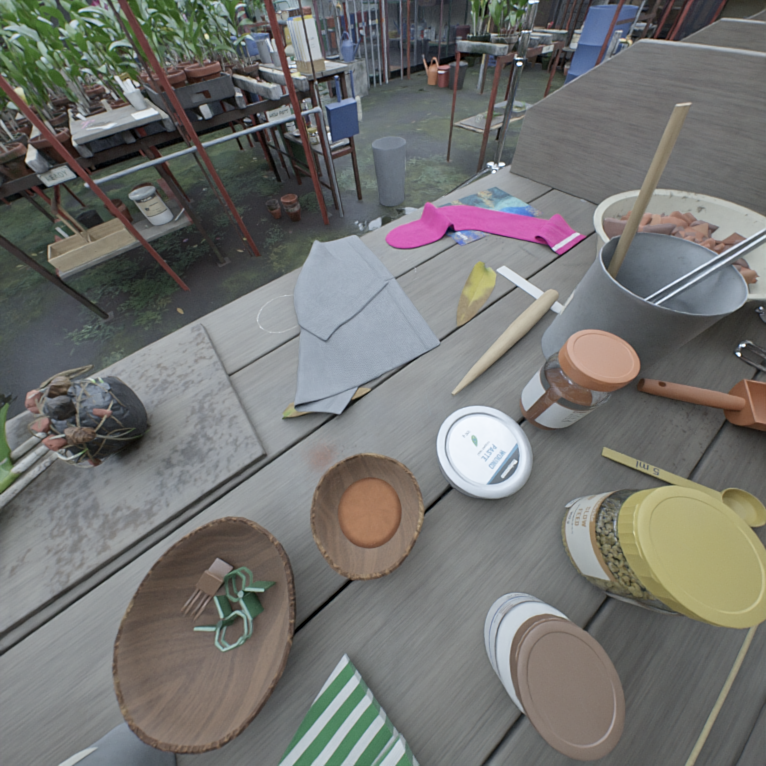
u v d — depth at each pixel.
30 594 0.202
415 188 2.301
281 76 1.579
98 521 0.229
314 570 0.209
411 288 0.374
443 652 0.179
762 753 0.135
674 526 0.136
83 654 0.188
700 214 0.337
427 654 0.179
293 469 0.252
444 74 3.900
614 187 0.426
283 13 4.395
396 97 3.888
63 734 0.166
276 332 0.347
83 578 0.209
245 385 0.306
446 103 3.571
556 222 0.414
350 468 0.227
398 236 0.438
